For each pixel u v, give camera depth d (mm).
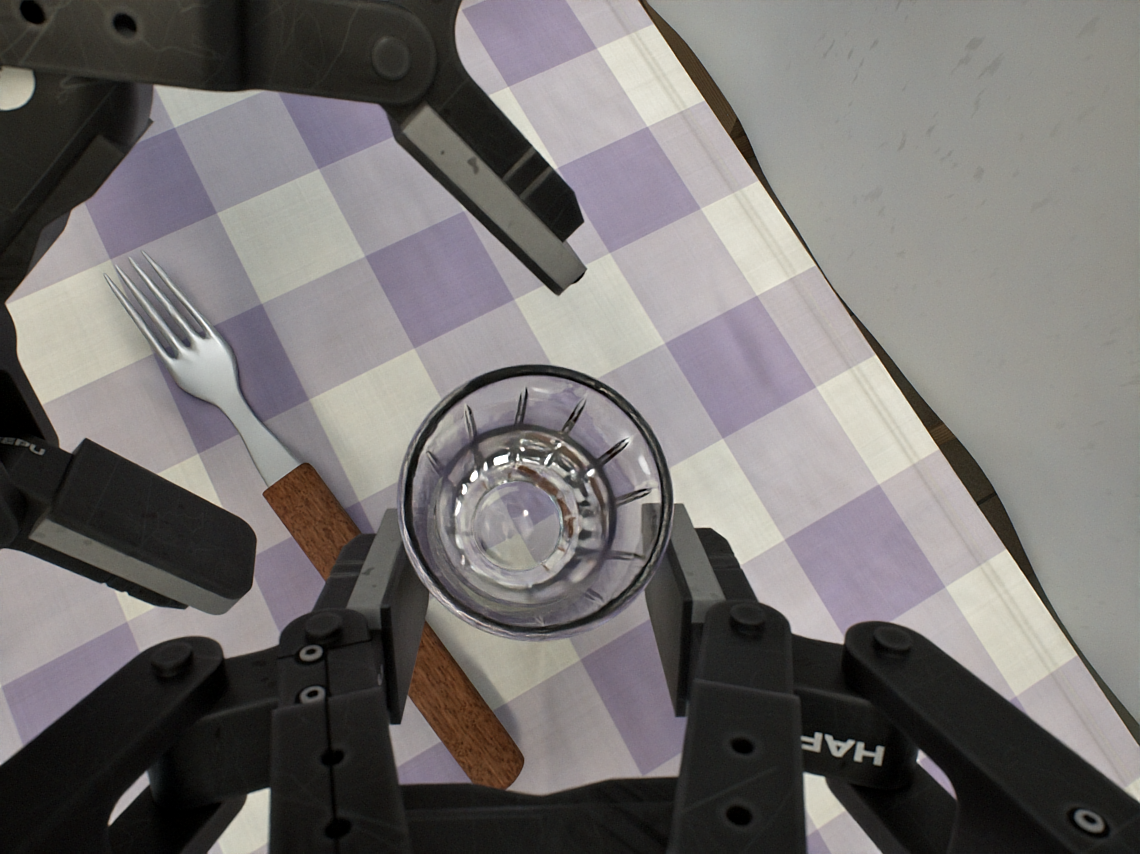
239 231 279
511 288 280
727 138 301
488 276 280
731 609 107
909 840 95
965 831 84
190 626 244
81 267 272
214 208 281
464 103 108
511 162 115
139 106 100
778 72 265
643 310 280
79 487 131
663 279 284
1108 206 177
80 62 86
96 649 241
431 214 285
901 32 204
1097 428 217
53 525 124
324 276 277
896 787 103
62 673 239
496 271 281
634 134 299
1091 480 227
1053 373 219
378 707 83
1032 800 77
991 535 266
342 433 263
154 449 258
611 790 81
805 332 282
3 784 80
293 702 91
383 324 273
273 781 74
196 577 137
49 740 86
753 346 279
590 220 288
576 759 241
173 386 264
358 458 261
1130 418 205
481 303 277
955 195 213
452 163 109
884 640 100
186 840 96
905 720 92
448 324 275
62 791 79
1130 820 75
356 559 134
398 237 282
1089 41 160
